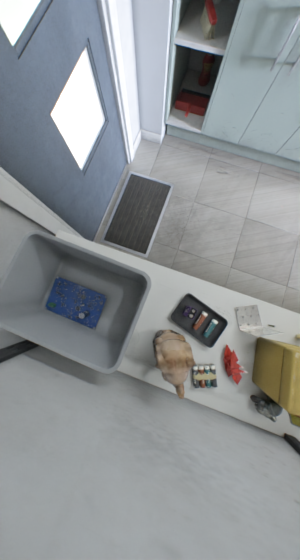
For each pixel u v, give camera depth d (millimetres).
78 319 365
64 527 118
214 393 344
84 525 122
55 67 498
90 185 883
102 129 827
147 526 134
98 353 282
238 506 173
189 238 1143
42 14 424
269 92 821
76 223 879
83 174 801
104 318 367
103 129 830
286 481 227
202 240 1139
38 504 124
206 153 1237
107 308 370
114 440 196
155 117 1090
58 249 351
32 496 127
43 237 293
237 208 1168
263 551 144
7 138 441
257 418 335
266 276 1094
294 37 651
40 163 558
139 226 1157
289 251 1116
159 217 1163
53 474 145
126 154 1151
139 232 1151
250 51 721
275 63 706
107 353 294
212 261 1118
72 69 557
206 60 1027
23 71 424
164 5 664
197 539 137
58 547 109
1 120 415
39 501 126
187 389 346
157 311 370
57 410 208
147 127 1175
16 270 283
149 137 1233
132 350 359
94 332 358
